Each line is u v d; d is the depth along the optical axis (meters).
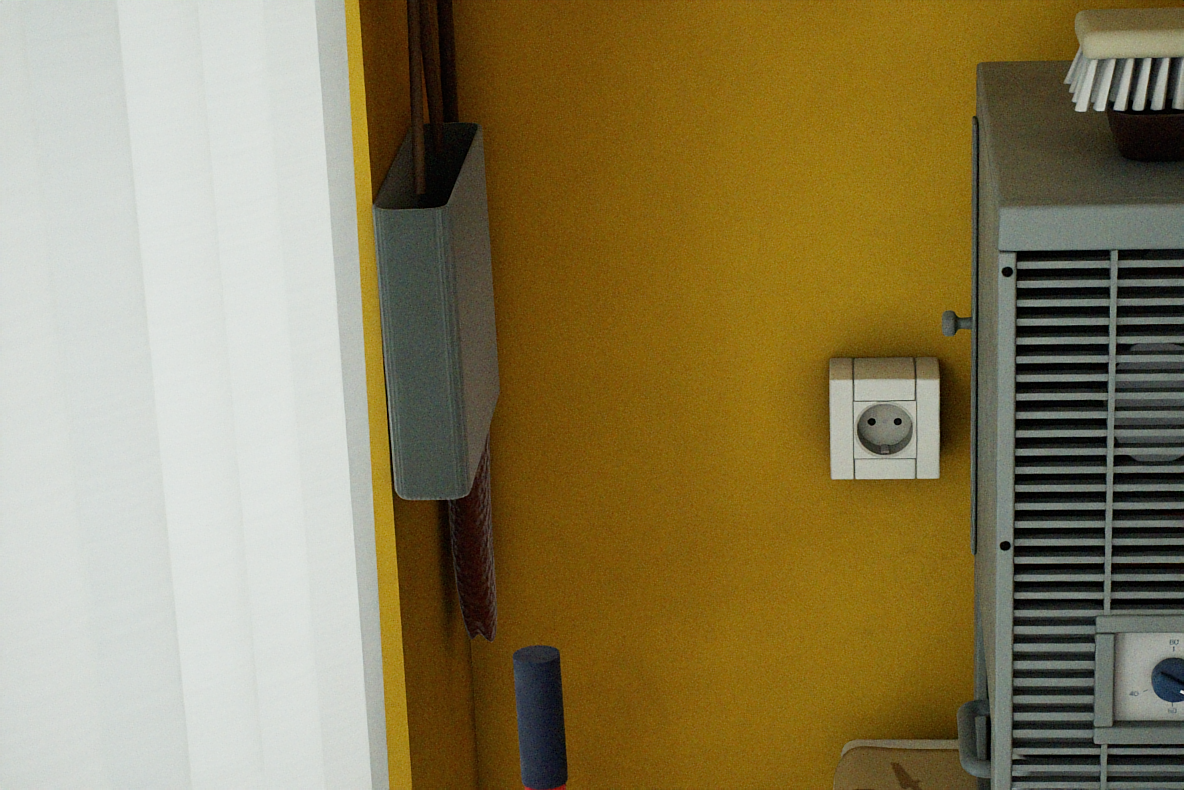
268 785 1.617
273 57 1.629
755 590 2.400
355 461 1.882
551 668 1.682
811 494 2.368
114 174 1.217
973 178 2.086
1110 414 1.844
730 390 2.343
